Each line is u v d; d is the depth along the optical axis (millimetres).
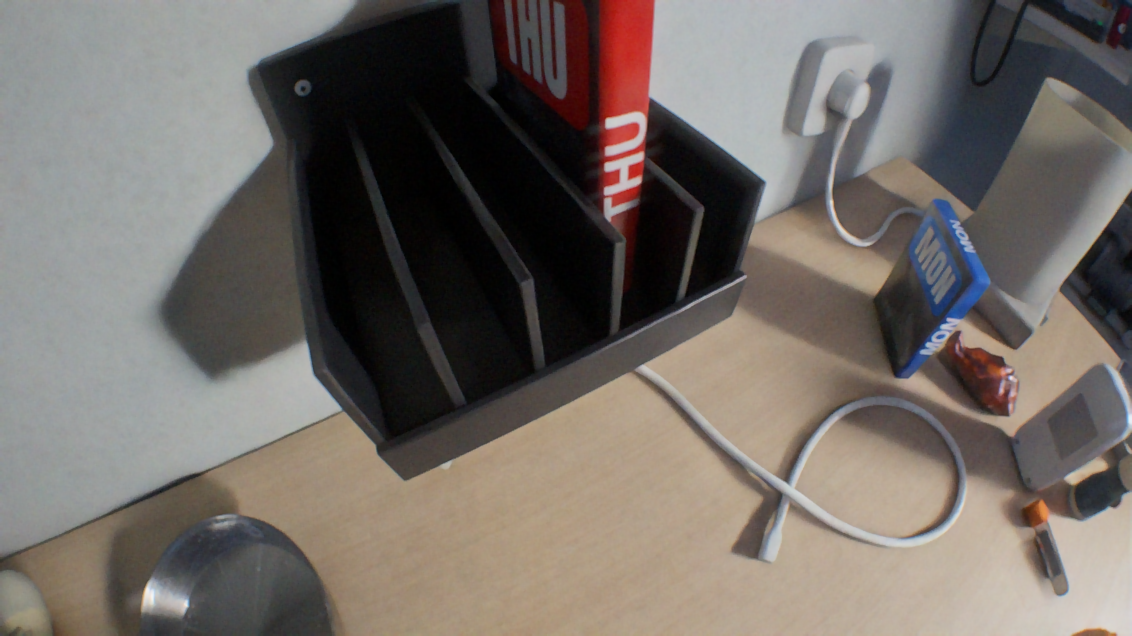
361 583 238
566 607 232
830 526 247
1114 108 782
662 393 320
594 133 122
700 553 249
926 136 531
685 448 293
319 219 172
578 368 149
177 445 250
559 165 153
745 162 359
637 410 312
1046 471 219
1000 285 323
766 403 310
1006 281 316
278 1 138
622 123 119
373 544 254
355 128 169
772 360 332
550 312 175
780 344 341
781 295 372
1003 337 327
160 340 199
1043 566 199
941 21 360
